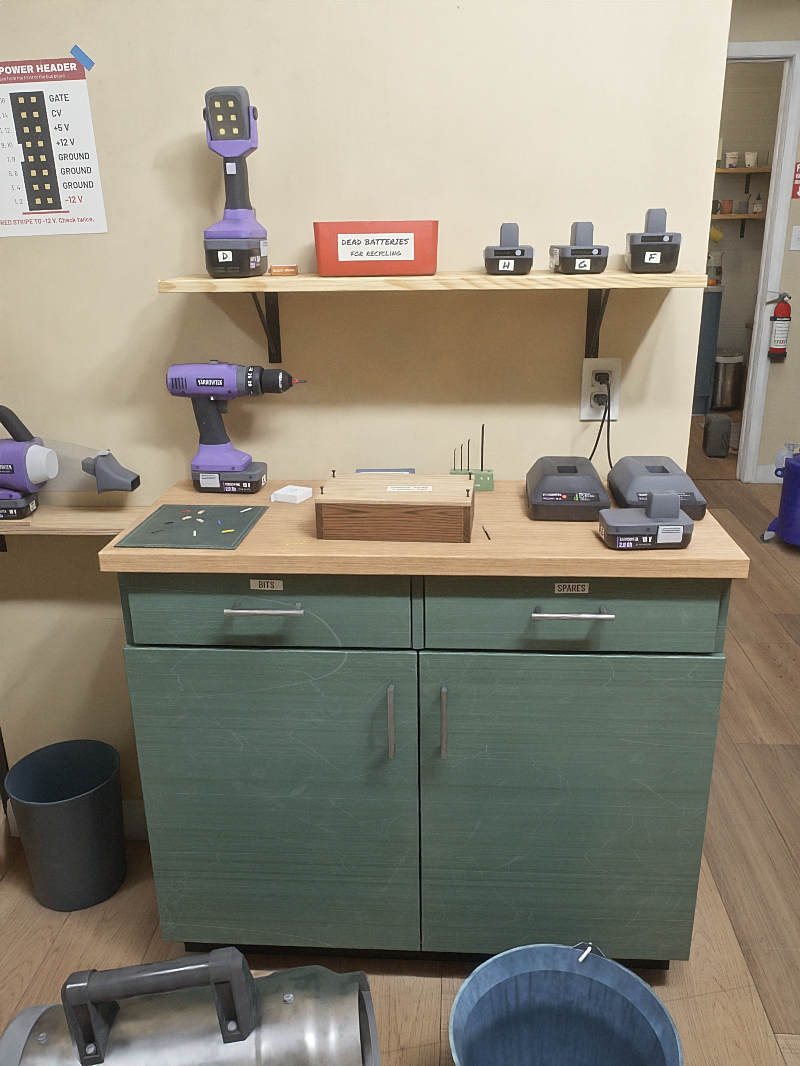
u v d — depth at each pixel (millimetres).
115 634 1817
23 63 1461
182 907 1541
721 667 1320
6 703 1890
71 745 1861
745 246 6325
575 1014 1370
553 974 1366
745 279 6400
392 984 1588
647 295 1525
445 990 1574
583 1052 1374
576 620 1311
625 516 1287
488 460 1642
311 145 1477
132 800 1952
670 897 1469
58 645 1834
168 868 1513
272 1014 1101
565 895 1481
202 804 1464
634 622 1306
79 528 1594
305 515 1450
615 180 1466
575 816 1426
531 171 1469
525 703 1361
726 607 1308
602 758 1386
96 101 1474
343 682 1369
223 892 1524
